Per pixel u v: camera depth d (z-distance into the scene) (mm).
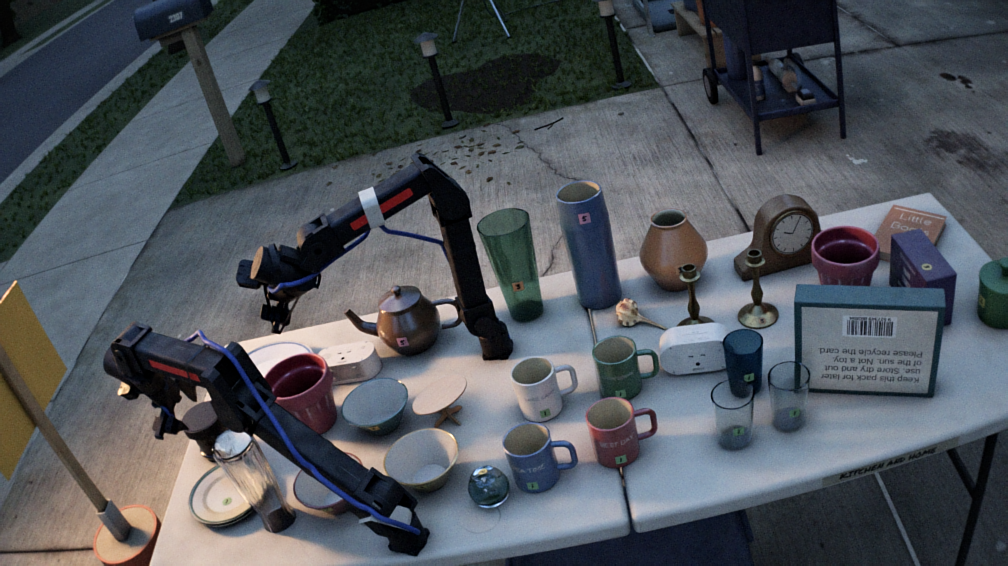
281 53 7559
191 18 4564
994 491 1803
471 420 1496
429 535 1280
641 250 1671
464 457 1418
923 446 1170
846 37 4708
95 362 3484
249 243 4121
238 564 1301
